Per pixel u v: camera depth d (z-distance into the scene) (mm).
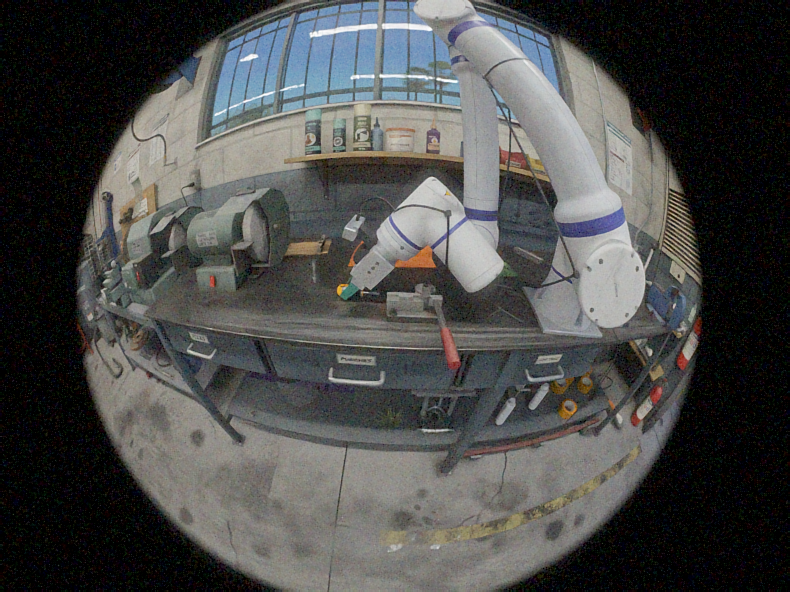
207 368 1153
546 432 961
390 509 782
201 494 582
